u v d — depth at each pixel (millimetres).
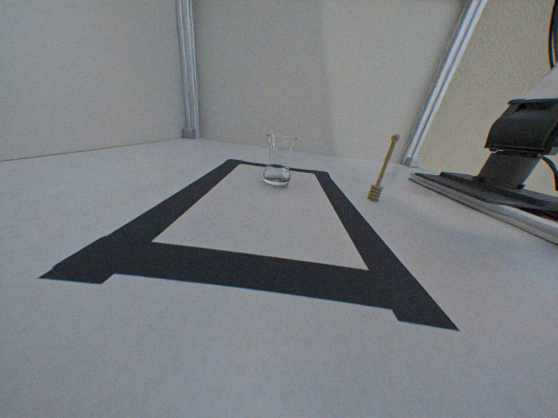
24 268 134
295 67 735
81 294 120
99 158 379
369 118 790
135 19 506
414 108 769
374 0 655
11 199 209
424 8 658
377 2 657
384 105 769
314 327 117
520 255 230
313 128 815
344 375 97
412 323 129
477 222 309
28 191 229
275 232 209
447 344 120
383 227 253
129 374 89
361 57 714
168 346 99
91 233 173
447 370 107
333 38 697
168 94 664
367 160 834
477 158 958
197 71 758
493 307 152
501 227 302
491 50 798
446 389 99
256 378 92
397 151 835
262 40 709
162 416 78
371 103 769
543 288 181
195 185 310
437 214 322
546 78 357
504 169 390
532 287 180
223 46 723
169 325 109
